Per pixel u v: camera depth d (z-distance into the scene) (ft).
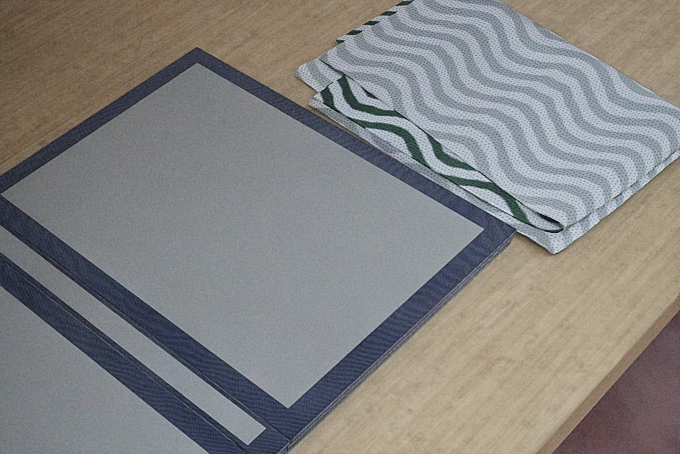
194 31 2.178
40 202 1.846
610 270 1.744
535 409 1.579
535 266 1.754
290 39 2.152
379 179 1.857
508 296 1.716
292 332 1.651
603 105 1.952
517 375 1.618
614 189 1.806
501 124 1.931
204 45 2.148
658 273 1.737
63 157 1.916
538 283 1.731
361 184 1.851
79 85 2.080
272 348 1.633
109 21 2.208
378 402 1.595
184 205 1.831
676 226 1.801
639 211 1.825
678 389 2.390
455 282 1.706
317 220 1.800
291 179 1.864
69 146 1.935
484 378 1.617
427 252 1.747
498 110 1.955
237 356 1.625
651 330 1.685
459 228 1.779
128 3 2.245
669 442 2.304
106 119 1.978
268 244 1.769
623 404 2.369
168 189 1.857
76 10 2.235
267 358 1.621
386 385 1.614
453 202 1.818
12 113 2.034
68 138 1.949
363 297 1.691
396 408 1.587
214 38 2.161
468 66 2.037
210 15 2.210
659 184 1.865
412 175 1.862
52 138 1.986
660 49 2.099
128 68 2.109
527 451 1.534
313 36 2.156
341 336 1.644
